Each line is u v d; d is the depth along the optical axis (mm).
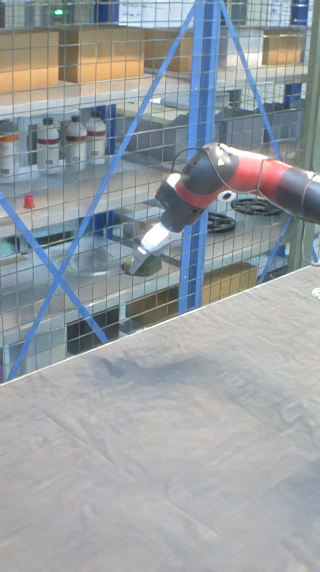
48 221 1919
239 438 1592
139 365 1855
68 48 2104
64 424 1607
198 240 2456
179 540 1297
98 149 2437
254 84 2334
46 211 2003
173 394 1741
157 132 2514
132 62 2252
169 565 1239
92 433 1582
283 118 2839
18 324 2061
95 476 1451
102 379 1785
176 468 1488
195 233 2457
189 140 2268
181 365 1865
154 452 1533
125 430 1599
